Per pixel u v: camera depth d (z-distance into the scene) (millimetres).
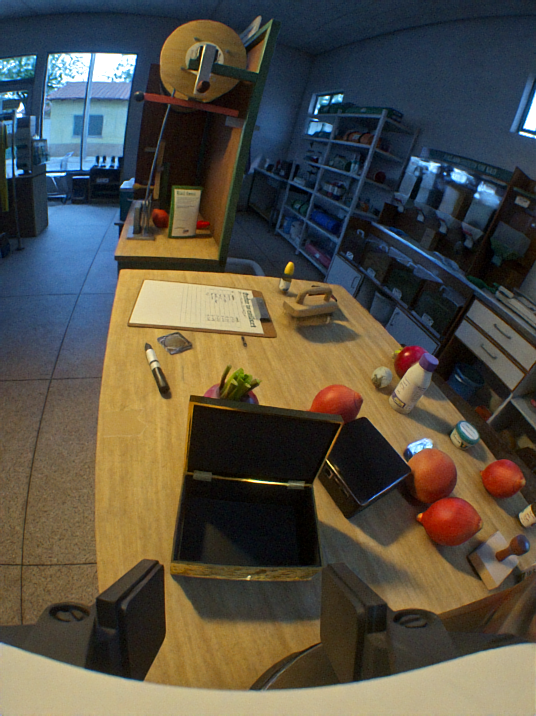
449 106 1974
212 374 524
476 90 1664
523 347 1348
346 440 409
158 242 1017
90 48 2761
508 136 1568
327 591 82
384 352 732
